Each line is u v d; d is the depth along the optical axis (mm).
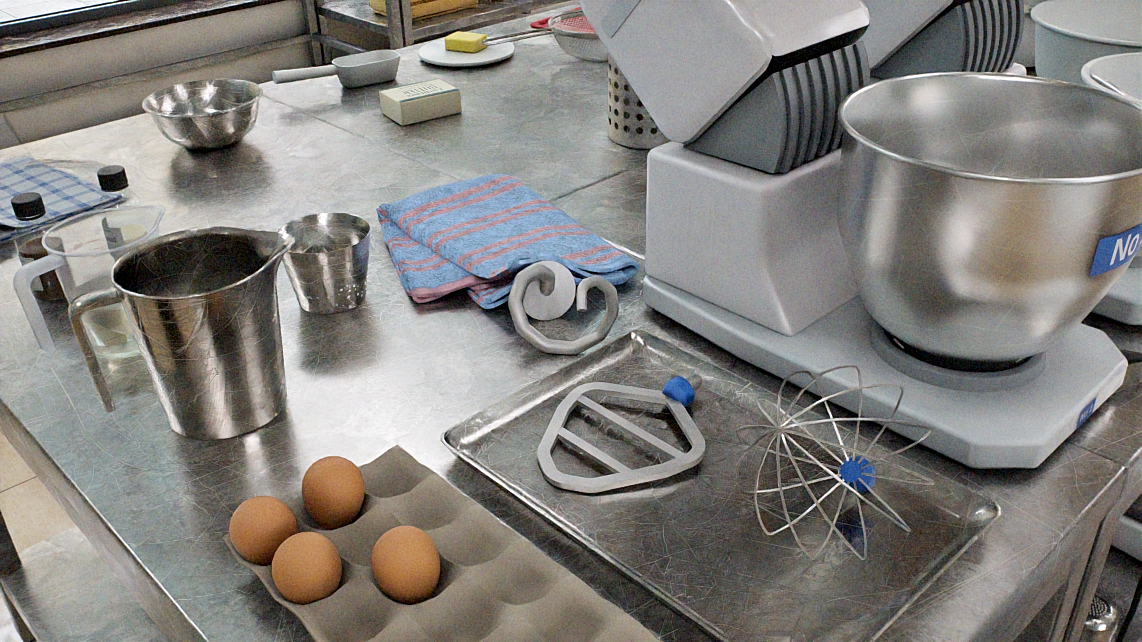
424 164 1376
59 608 1575
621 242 1153
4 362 964
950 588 689
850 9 895
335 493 716
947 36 1035
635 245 1146
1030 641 870
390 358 954
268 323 832
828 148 926
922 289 764
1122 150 821
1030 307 744
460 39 1774
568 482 777
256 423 859
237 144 1451
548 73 1706
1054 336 785
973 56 1051
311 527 719
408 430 857
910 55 1072
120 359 964
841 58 899
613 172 1330
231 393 830
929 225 733
